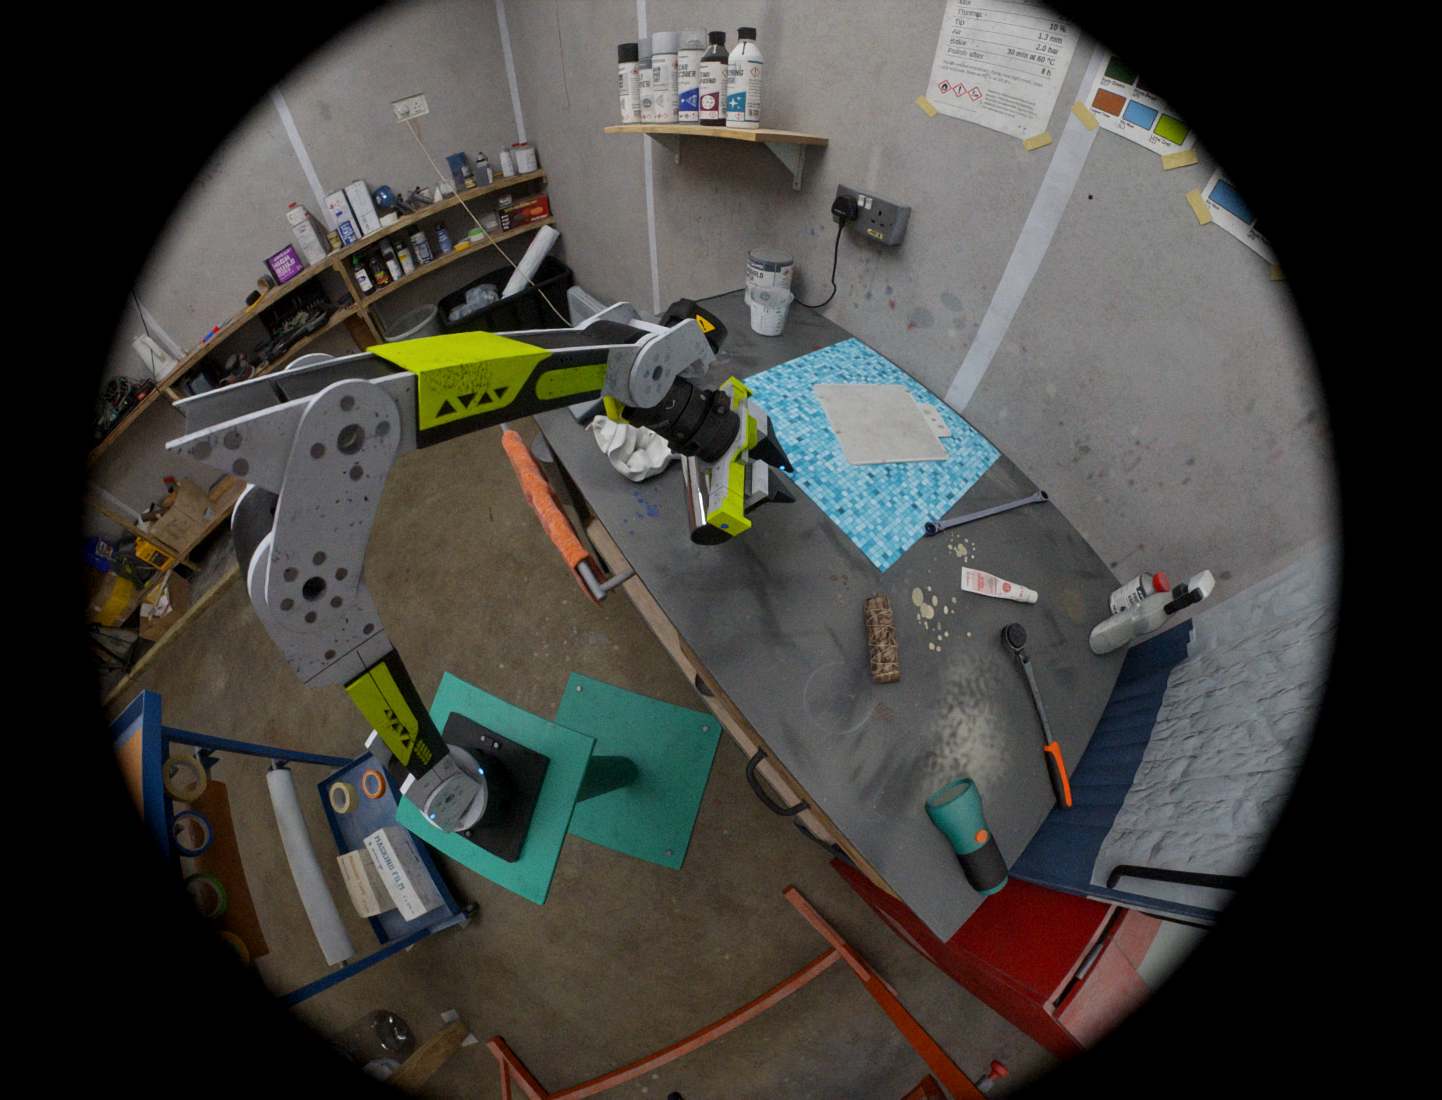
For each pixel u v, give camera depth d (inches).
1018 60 7.81
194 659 43.16
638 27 20.99
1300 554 7.44
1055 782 13.88
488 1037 22.69
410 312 71.41
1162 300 10.42
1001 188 14.32
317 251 41.94
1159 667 16.00
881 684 17.80
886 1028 25.20
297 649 4.37
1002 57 8.24
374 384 4.13
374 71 25.89
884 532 21.89
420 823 13.30
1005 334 20.71
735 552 21.24
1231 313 7.40
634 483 23.34
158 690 36.97
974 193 15.91
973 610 19.65
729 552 21.23
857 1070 21.78
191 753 33.18
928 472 24.29
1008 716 16.55
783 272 30.22
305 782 37.61
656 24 19.74
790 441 25.07
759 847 40.91
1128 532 18.65
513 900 35.03
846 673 18.12
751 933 34.67
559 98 38.69
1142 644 19.29
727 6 14.98
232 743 19.75
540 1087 19.04
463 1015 23.95
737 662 18.40
